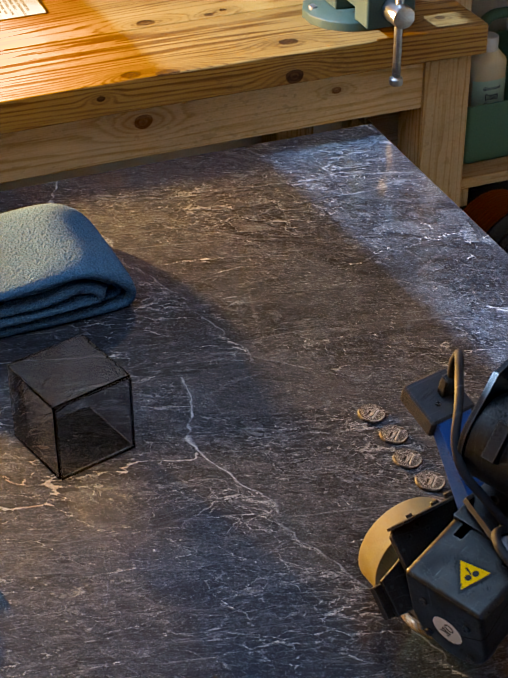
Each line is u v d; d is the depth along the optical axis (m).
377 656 1.063
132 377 1.353
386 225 1.584
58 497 1.212
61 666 1.054
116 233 1.571
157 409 1.312
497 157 2.395
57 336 1.408
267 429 1.288
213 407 1.315
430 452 1.261
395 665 1.055
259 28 1.876
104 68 1.772
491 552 0.880
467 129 2.341
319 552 1.156
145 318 1.434
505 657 1.060
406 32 1.866
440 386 0.968
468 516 0.899
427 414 0.964
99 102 1.743
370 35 1.857
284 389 1.337
